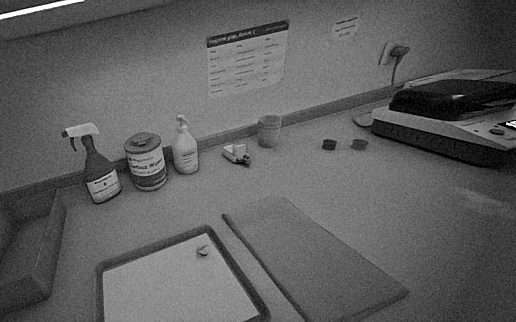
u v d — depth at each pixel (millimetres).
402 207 381
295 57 661
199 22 566
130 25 540
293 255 344
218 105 689
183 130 576
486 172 408
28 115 596
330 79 720
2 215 529
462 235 319
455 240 315
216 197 509
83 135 504
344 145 584
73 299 361
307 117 752
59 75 564
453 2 672
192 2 542
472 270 279
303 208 426
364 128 638
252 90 686
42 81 563
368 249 330
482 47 774
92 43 543
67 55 546
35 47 525
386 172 463
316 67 690
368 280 290
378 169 477
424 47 729
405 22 674
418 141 502
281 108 738
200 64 618
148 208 527
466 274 277
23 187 685
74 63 557
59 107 602
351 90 757
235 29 591
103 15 478
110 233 479
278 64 660
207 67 625
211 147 736
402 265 302
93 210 568
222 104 690
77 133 494
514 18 741
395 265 303
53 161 675
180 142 583
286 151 619
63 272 414
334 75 716
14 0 265
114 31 540
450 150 453
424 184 415
